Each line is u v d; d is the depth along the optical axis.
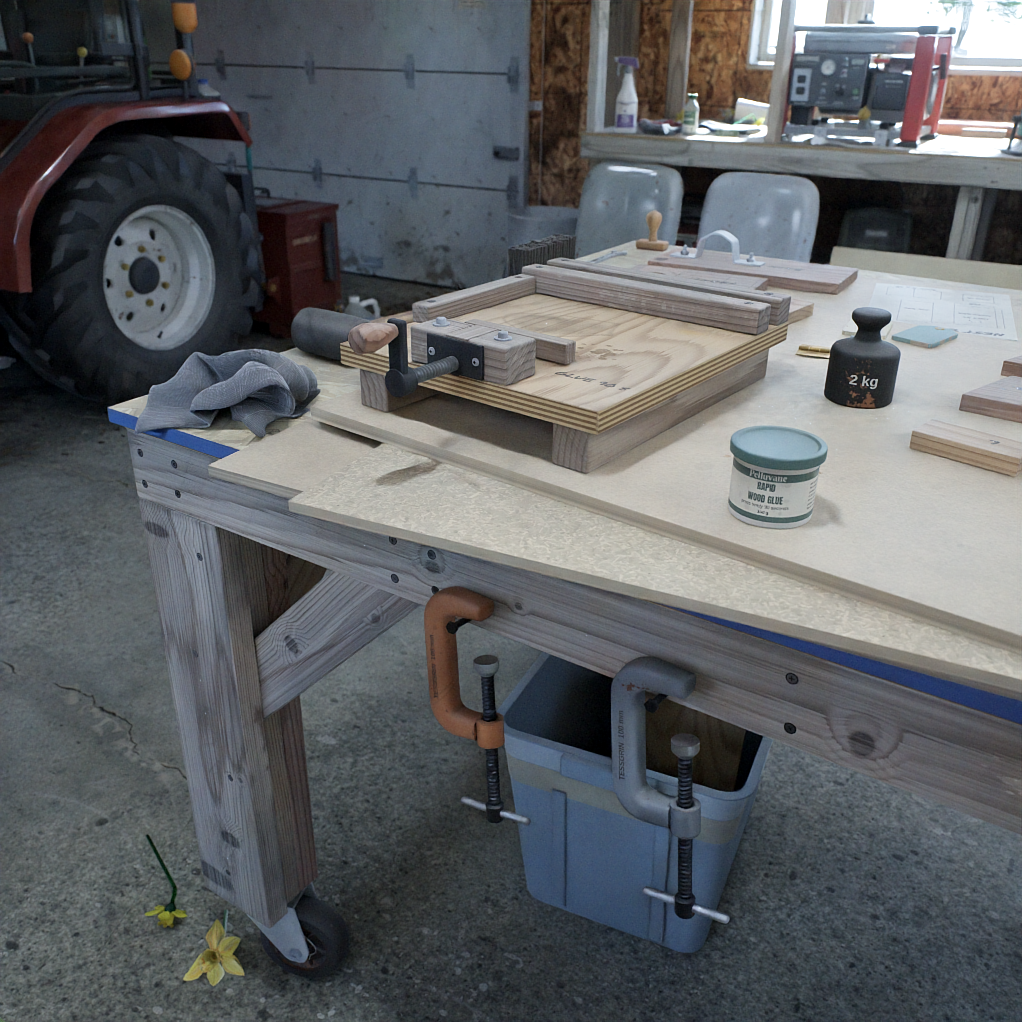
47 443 3.586
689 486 0.867
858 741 0.754
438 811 1.911
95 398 3.759
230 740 1.290
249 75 5.950
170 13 6.068
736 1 4.509
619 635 0.850
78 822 1.874
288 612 1.179
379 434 0.990
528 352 0.908
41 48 3.887
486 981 1.569
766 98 4.602
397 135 5.599
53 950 1.613
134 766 2.018
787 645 0.740
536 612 0.896
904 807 1.935
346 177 5.881
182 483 1.140
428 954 1.614
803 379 1.142
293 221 4.555
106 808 1.909
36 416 3.835
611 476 0.884
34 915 1.676
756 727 0.803
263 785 1.327
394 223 5.835
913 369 1.181
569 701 1.834
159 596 1.260
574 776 1.481
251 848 1.364
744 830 1.874
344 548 1.017
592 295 1.169
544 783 1.556
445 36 5.226
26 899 1.707
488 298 1.148
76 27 3.739
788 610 0.709
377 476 0.916
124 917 1.675
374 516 0.840
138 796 1.939
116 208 3.446
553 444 0.898
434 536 0.809
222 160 6.305
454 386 0.936
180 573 1.212
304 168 6.009
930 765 0.727
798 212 3.585
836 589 0.729
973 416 1.036
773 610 0.709
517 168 5.308
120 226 3.509
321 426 1.061
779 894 1.735
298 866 1.464
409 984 1.563
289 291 4.671
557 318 1.115
